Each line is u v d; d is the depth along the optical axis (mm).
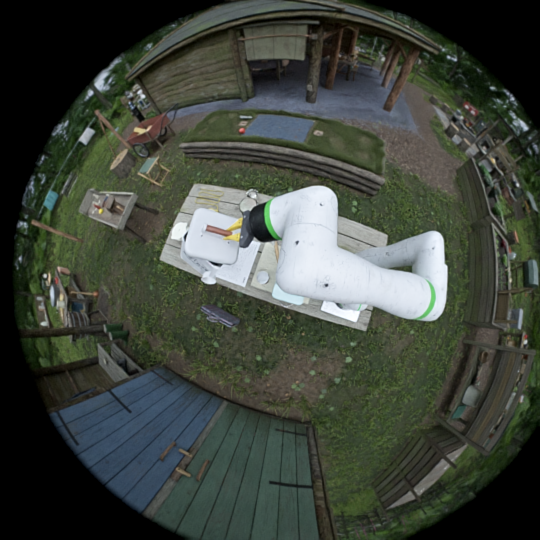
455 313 1734
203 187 1093
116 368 1131
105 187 1935
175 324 1661
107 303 1630
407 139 2158
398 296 313
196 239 439
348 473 1384
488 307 1298
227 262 505
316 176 1931
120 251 1750
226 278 1010
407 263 522
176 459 468
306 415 1565
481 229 1596
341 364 1660
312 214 271
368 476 1350
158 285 1712
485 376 1593
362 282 275
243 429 1120
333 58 1391
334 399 1600
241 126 1644
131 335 1603
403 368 1654
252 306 1718
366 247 1057
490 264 1379
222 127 1617
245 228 415
